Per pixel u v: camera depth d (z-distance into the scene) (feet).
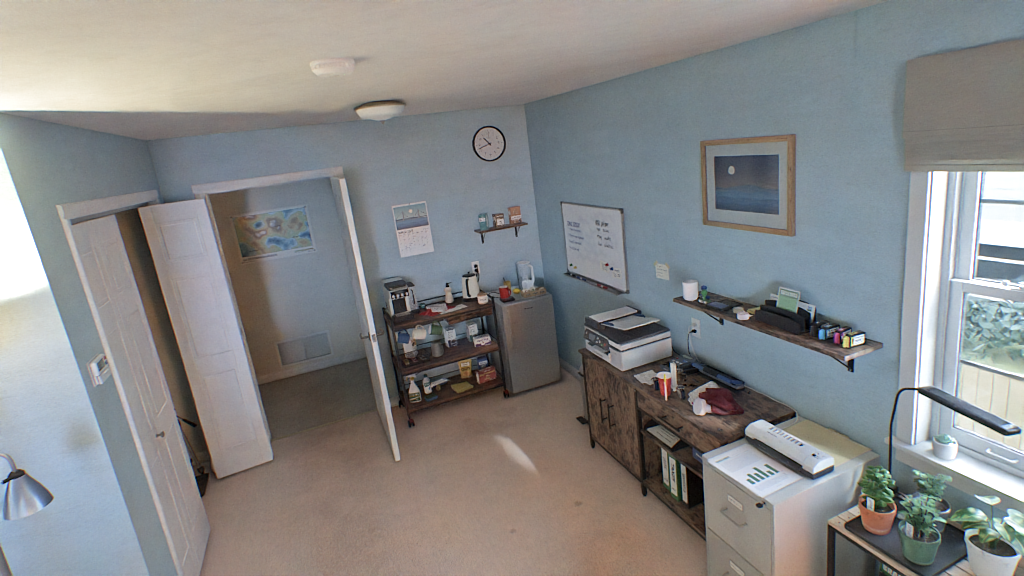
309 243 18.024
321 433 14.408
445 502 10.960
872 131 6.440
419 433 13.772
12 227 6.100
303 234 17.901
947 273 6.257
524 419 13.813
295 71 5.716
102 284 8.239
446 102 11.710
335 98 8.522
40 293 6.304
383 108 9.633
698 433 8.356
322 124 13.418
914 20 5.799
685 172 9.633
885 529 6.211
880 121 6.331
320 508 11.276
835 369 7.586
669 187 10.131
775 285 8.266
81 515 6.874
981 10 5.255
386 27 4.265
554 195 14.755
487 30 4.842
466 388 14.858
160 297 12.731
